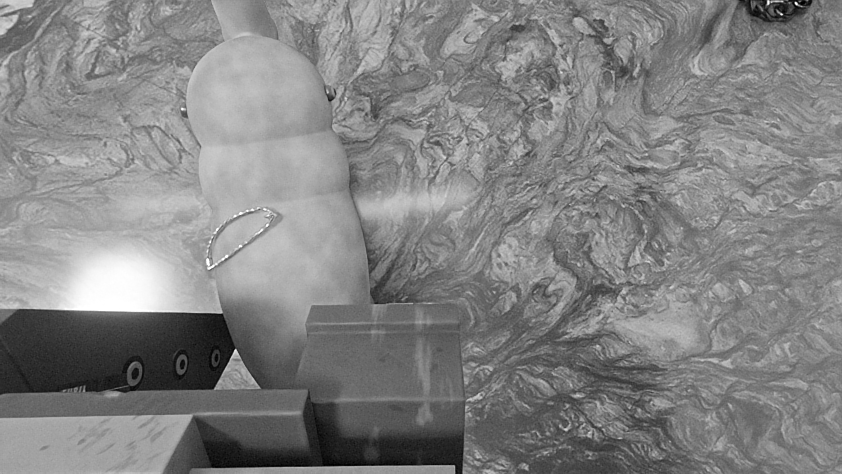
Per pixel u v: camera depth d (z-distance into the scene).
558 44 0.239
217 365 0.153
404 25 0.231
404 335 0.076
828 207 0.249
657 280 0.236
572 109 0.238
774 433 0.236
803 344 0.242
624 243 0.235
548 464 0.222
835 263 0.247
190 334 0.136
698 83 0.247
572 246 0.232
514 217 0.230
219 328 0.155
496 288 0.226
